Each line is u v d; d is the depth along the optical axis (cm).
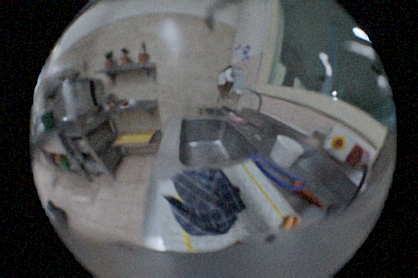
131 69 61.7
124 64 48.7
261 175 25.8
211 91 112.3
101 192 50.0
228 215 13.9
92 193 41.0
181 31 57.6
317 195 16.6
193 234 10.2
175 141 36.9
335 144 15.4
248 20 45.3
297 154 25.0
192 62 84.2
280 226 11.4
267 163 31.9
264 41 42.1
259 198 18.6
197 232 10.4
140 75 71.9
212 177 21.7
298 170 28.8
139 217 51.5
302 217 12.0
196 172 22.5
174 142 36.1
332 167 17.2
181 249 7.8
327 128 21.1
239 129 59.6
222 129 77.9
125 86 70.6
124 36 35.1
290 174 26.8
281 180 24.3
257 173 26.5
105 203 43.6
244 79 74.4
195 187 18.2
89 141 43.6
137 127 104.2
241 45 67.5
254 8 30.5
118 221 37.5
